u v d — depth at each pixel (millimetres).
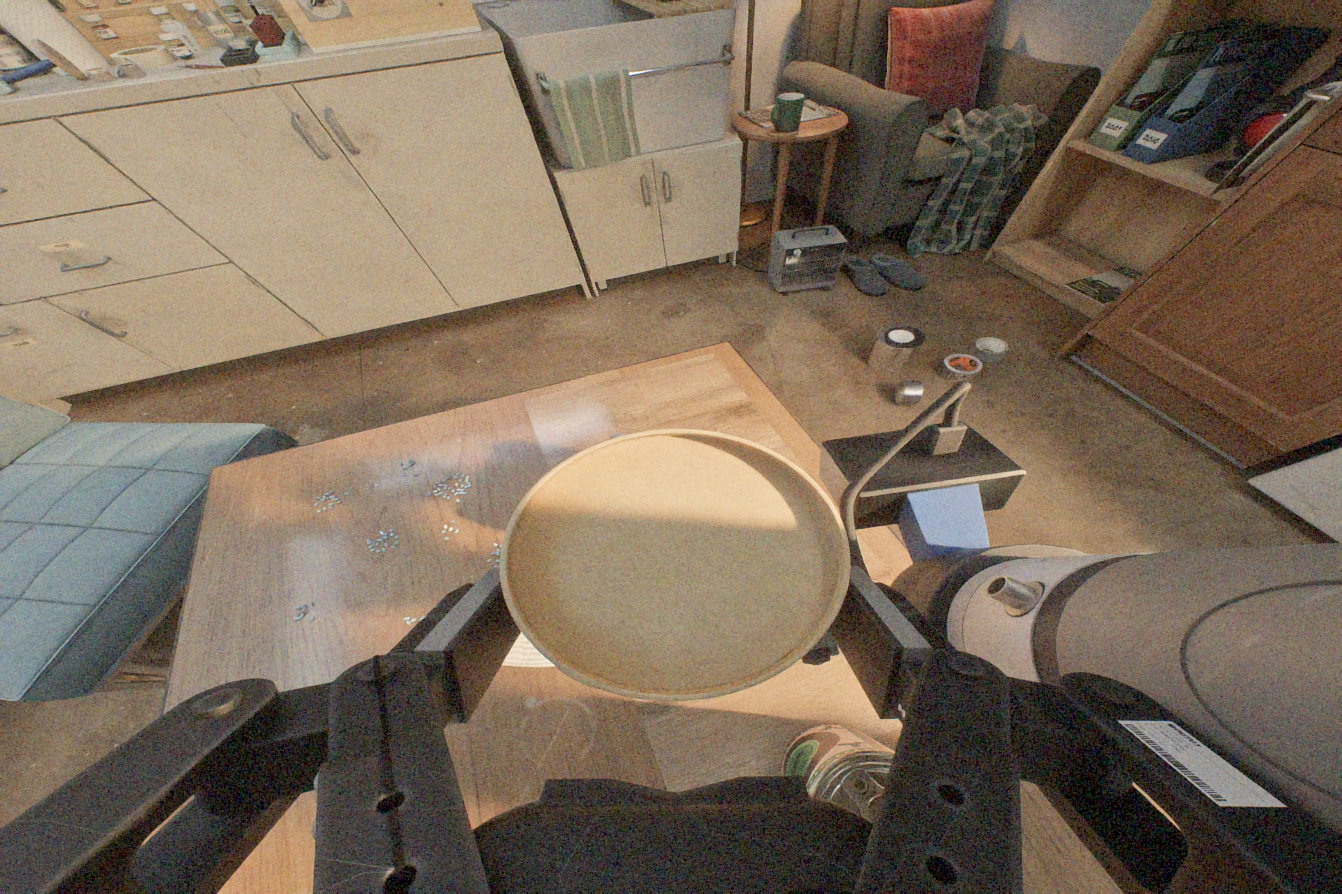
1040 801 290
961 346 1547
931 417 167
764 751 313
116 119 983
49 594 751
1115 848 61
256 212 1213
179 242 1220
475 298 1655
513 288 1667
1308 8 1075
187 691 358
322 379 1622
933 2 1510
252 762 63
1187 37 1157
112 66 1044
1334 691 50
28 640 715
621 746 321
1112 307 1255
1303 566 64
